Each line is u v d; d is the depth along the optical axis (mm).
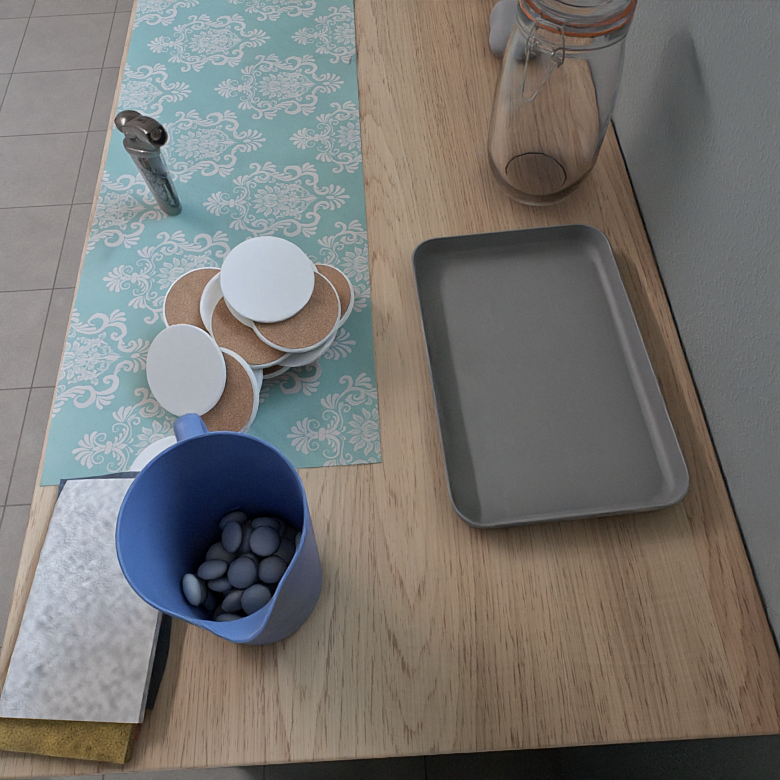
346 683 508
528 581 541
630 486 574
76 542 545
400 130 792
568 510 565
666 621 523
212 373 583
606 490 573
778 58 475
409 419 612
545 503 569
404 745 488
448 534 561
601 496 570
